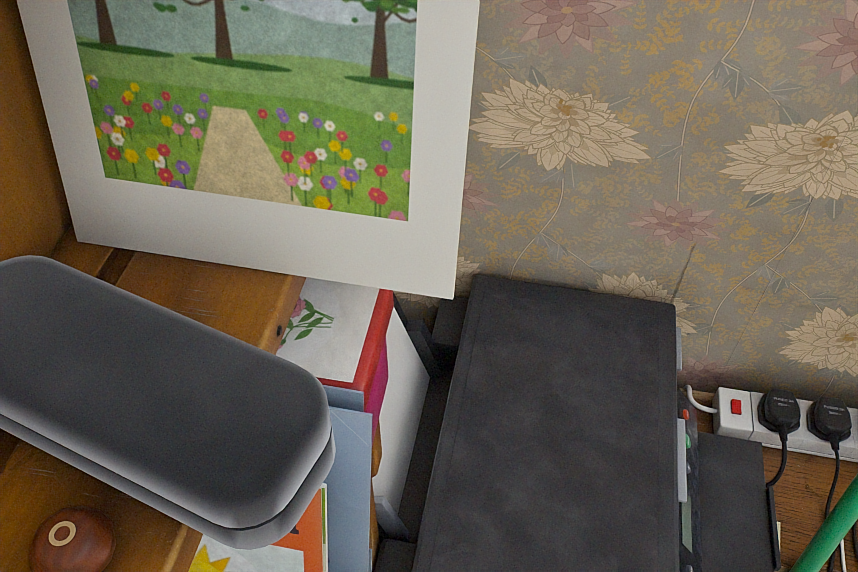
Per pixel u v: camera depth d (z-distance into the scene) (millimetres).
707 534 913
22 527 300
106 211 384
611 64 760
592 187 880
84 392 286
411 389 952
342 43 313
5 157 351
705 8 700
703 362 1075
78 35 333
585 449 840
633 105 789
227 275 385
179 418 279
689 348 1058
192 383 289
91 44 334
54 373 291
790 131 777
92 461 293
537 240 960
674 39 728
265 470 267
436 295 375
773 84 743
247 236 376
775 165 811
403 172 341
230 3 312
